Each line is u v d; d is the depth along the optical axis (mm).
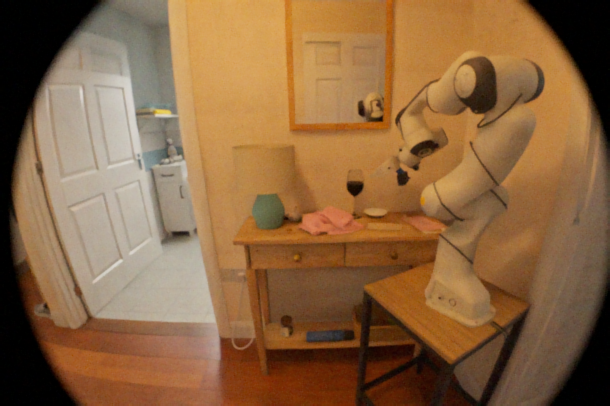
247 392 1228
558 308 747
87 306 1657
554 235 708
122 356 1395
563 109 654
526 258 845
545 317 773
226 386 1257
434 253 1084
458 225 771
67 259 1530
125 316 1729
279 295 1491
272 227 1122
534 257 808
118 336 1543
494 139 534
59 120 1416
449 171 1263
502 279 971
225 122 1171
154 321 1692
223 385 1261
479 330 692
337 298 1504
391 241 1062
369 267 1438
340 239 1031
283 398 1199
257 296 1145
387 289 897
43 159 1316
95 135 1747
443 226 1113
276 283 1463
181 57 1057
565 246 682
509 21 812
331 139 1205
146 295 1971
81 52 1509
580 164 608
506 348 842
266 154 954
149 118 2488
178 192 2854
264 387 1256
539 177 779
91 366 1296
